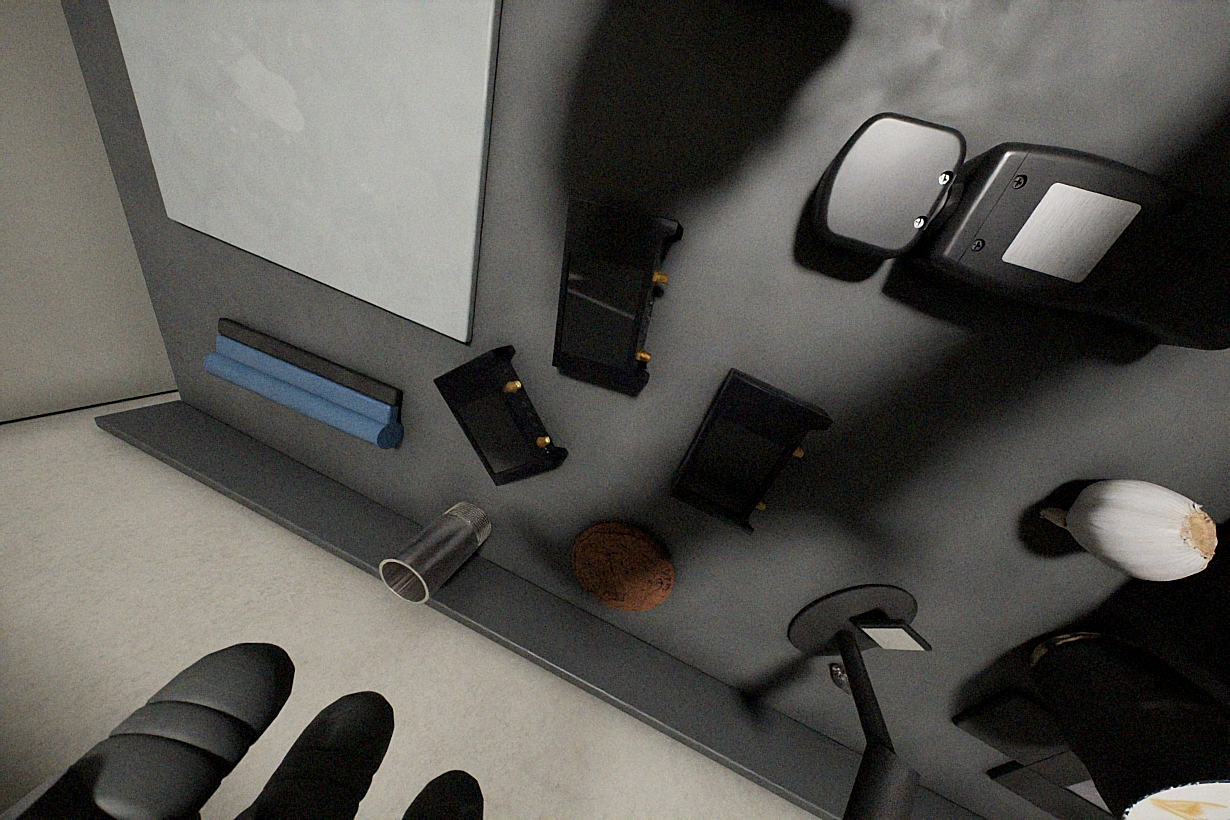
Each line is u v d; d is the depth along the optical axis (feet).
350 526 1.111
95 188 1.025
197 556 0.943
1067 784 0.889
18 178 0.915
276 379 1.027
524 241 0.742
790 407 0.651
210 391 1.228
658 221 0.590
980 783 0.991
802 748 1.023
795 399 0.674
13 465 0.972
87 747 0.637
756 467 0.720
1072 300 0.480
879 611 0.826
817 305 0.646
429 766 0.766
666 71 0.575
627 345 0.692
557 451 0.927
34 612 0.754
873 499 0.758
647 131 0.613
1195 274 0.441
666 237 0.653
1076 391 0.595
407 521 1.197
